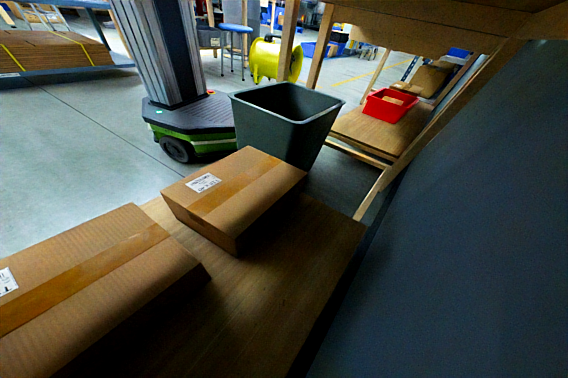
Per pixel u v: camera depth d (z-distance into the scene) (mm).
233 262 468
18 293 264
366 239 758
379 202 980
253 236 472
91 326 251
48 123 1043
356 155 959
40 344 233
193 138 833
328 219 608
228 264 463
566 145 213
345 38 3884
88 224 348
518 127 327
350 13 718
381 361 237
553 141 234
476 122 544
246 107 641
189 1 730
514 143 305
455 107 638
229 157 546
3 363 218
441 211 366
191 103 941
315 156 974
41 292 268
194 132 800
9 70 1151
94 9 3007
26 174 787
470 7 501
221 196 439
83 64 1372
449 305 205
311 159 950
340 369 304
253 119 661
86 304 266
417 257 329
